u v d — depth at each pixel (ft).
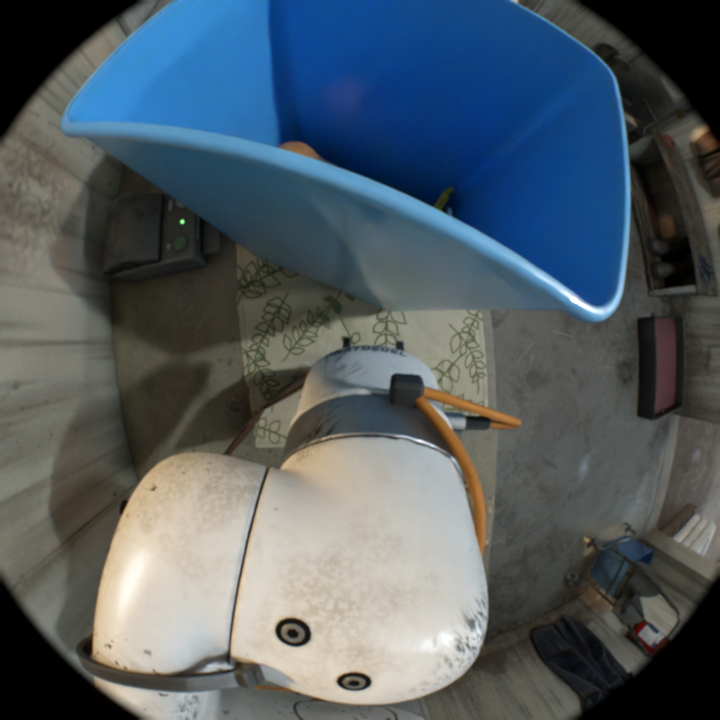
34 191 0.672
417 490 0.289
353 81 0.766
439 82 0.665
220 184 0.438
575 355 4.383
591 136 0.413
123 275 1.251
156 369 1.471
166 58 0.350
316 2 0.443
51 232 0.859
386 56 0.622
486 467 1.676
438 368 1.609
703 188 2.727
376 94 0.803
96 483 1.105
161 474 0.245
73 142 0.830
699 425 5.108
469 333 1.615
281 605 0.180
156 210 1.193
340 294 1.541
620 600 3.072
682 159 2.962
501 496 4.380
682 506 5.290
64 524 0.787
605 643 3.056
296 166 0.280
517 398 4.303
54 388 0.926
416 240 0.396
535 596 4.683
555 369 4.351
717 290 3.143
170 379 1.482
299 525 0.233
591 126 0.413
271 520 0.228
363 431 0.341
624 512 4.820
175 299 1.463
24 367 0.741
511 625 4.694
